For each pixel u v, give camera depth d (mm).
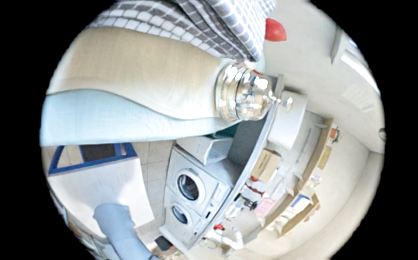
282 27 92
